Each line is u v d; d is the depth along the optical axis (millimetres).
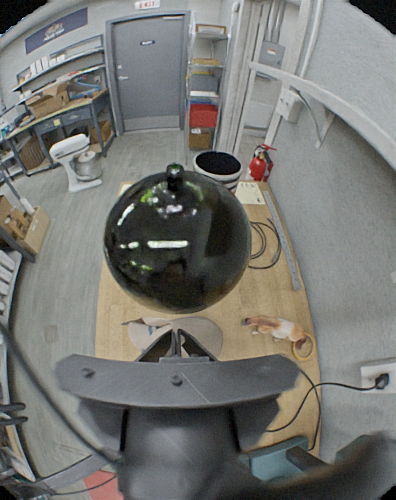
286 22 689
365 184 308
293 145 587
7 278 1029
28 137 1808
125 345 476
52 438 680
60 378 53
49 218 1630
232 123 1479
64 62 955
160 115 2344
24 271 1330
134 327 191
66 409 864
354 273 381
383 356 243
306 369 464
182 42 1232
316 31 155
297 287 592
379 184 263
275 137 706
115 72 1498
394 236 244
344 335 399
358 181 330
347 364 362
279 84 1756
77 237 1540
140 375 64
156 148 2250
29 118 1255
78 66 1166
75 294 1301
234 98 1241
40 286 1289
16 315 1128
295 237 676
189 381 64
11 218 1183
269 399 81
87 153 1653
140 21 800
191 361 77
